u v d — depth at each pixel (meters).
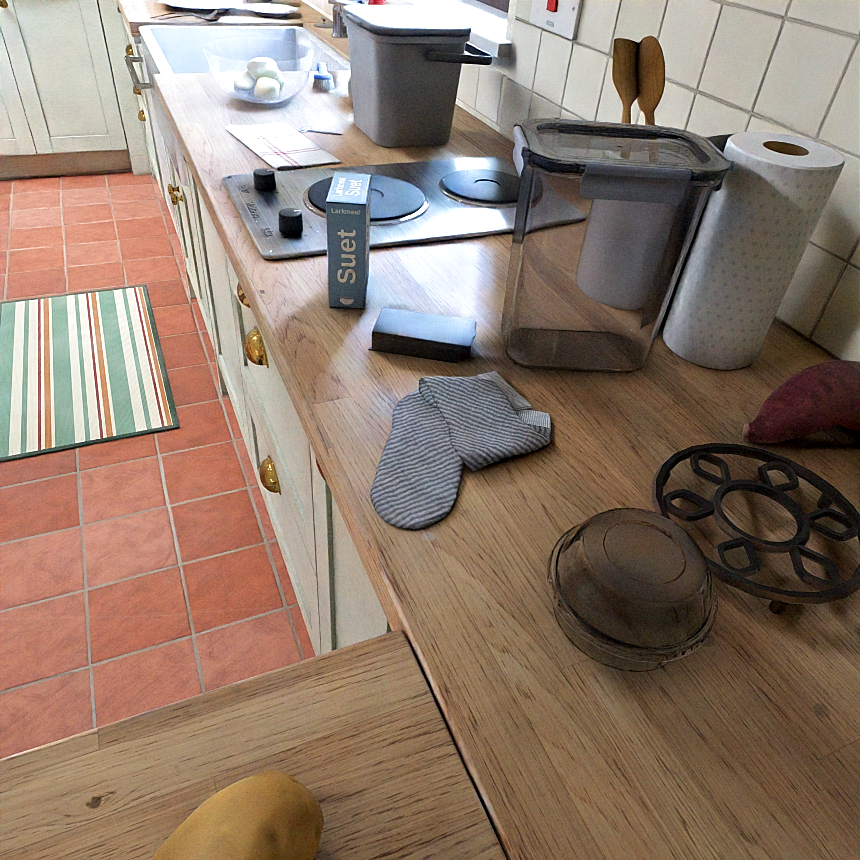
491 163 1.230
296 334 0.764
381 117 1.244
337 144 1.273
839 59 0.734
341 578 0.945
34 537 1.656
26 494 1.759
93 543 1.654
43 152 3.224
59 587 1.551
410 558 0.531
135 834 0.371
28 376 2.125
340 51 1.879
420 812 0.390
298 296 0.830
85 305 2.466
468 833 0.384
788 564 0.556
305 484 1.015
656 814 0.399
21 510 1.717
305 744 0.415
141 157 3.407
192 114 1.346
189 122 1.307
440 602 0.502
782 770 0.425
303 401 0.674
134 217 3.073
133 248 2.843
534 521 0.572
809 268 0.817
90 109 3.200
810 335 0.837
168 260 2.786
